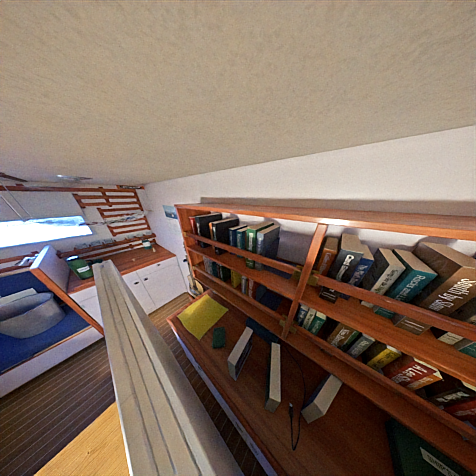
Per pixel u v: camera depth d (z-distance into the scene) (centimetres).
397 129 22.8
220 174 60.8
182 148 31.9
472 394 25.5
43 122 20.5
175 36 9.5
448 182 25.0
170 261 150.6
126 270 117.6
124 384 11.8
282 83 13.4
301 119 19.8
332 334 37.5
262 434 40.0
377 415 43.4
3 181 93.2
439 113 18.4
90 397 90.2
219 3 7.8
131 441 9.1
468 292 19.6
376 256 33.9
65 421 80.6
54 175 74.0
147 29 9.1
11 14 8.3
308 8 8.1
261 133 24.3
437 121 20.4
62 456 38.9
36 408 85.6
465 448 26.3
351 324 28.0
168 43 9.9
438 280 21.7
